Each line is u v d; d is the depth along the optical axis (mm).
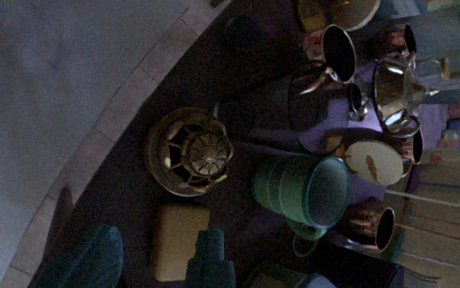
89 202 239
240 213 360
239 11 354
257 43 350
